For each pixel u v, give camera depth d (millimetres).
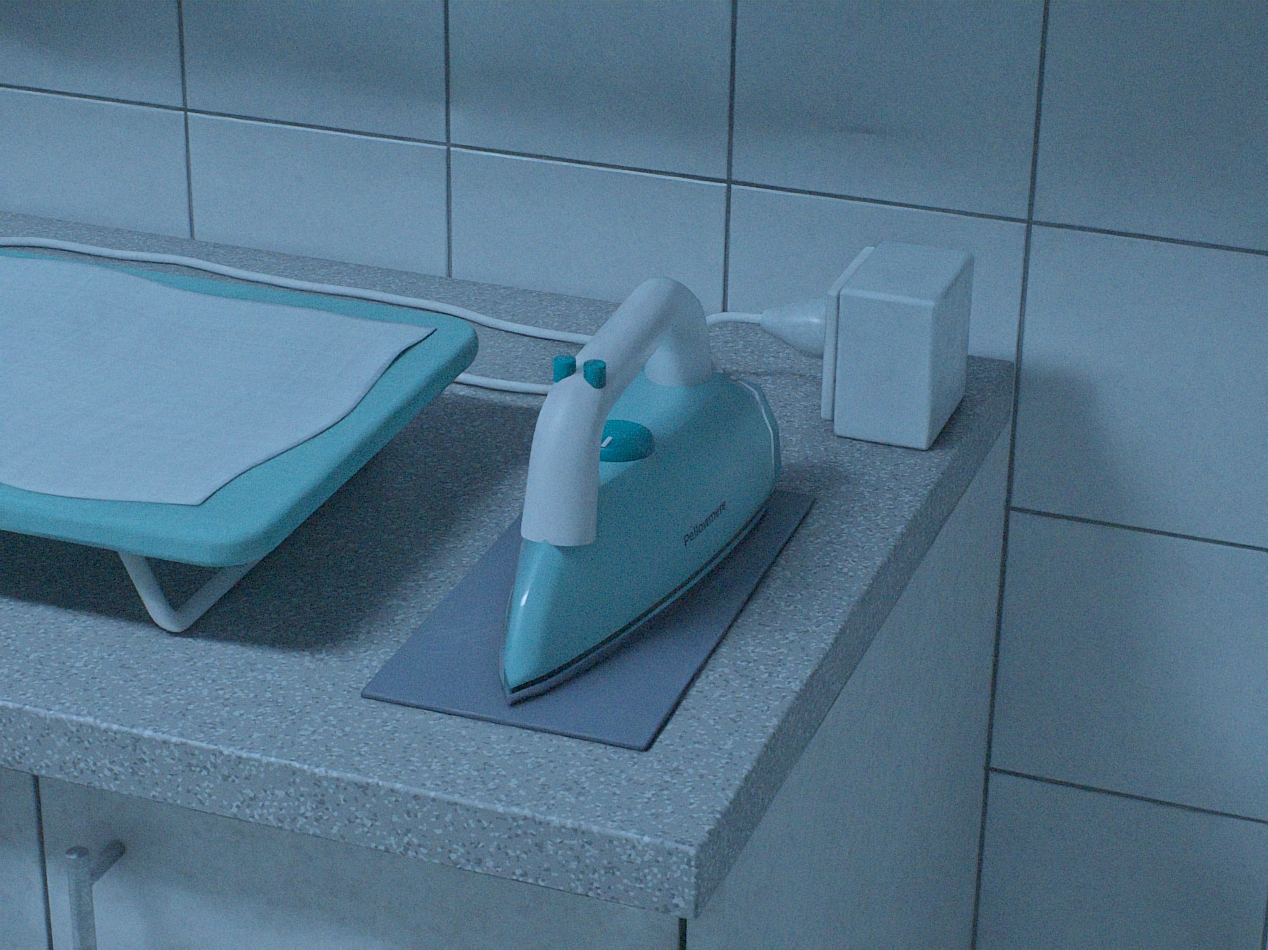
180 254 1953
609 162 1855
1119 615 1855
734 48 1794
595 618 1413
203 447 1474
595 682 1402
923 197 1787
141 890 1457
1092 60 1712
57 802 1453
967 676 1816
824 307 1695
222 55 1927
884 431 1670
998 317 1801
